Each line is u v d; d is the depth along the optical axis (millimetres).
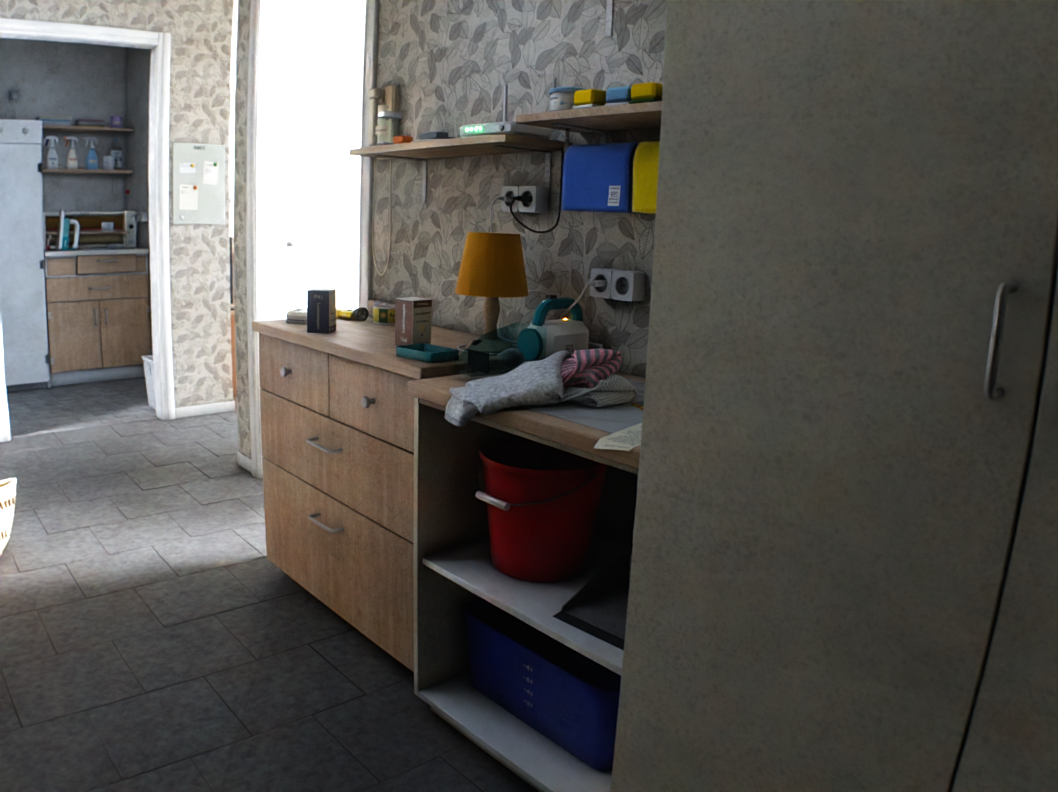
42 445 3699
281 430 2275
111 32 3698
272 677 1923
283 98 3311
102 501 3023
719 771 967
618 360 1516
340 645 2102
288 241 3522
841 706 831
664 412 979
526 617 1477
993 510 694
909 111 712
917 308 732
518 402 1411
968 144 675
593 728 1503
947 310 710
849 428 799
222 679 1894
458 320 2251
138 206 5355
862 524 798
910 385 746
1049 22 602
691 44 886
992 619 702
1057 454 646
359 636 2156
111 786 1459
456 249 2224
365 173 2505
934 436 732
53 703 1705
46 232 5023
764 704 908
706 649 966
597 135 1795
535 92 1926
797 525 856
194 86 4070
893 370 757
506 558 1632
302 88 3430
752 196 854
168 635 2076
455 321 2262
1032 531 668
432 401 1573
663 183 941
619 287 1761
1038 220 637
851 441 799
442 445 1705
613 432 1285
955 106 678
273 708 1793
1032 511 667
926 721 757
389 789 1546
